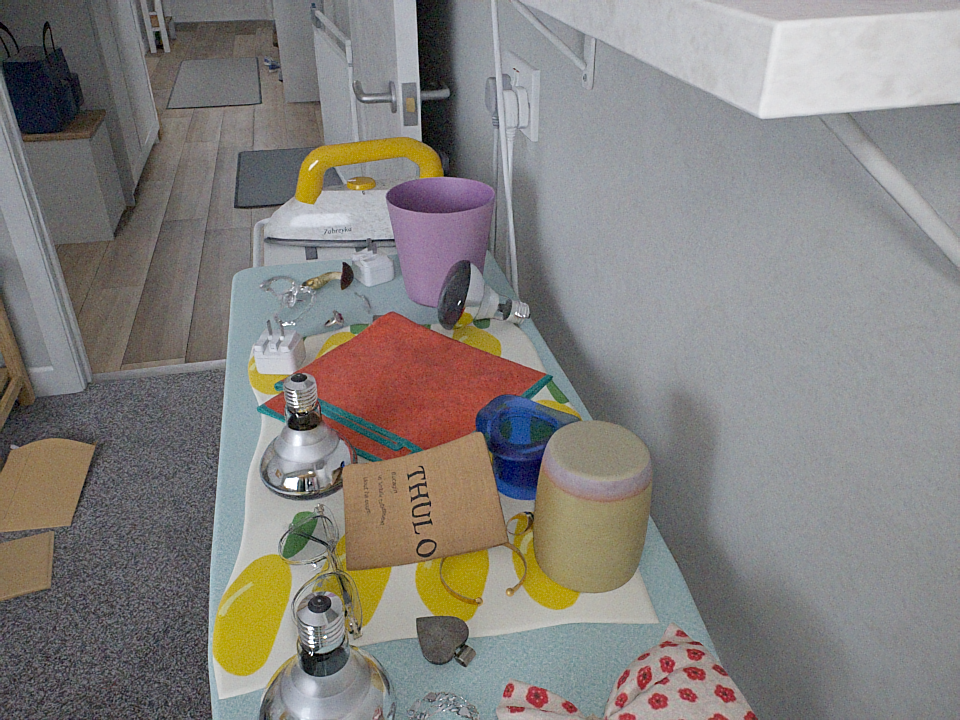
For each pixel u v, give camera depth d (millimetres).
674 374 715
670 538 768
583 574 580
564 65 903
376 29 1557
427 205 1024
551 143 980
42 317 2336
